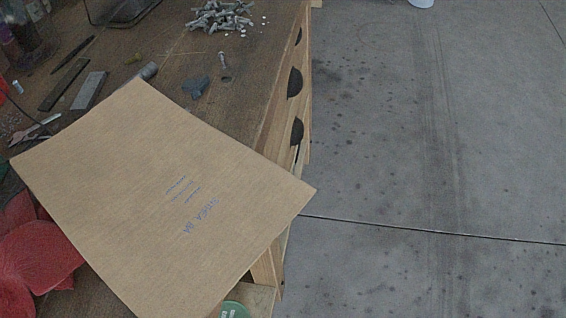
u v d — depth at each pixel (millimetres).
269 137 707
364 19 2141
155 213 380
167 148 433
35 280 291
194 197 392
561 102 1688
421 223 1350
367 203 1414
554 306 1106
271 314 1105
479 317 1125
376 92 1761
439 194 1417
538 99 1704
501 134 1577
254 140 439
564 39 2037
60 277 310
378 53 1938
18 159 384
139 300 323
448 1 2273
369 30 2069
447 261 1255
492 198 1388
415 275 1236
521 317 1103
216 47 552
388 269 1257
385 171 1494
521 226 1305
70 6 700
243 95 484
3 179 429
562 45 1994
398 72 1842
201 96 489
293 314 1188
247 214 378
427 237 1315
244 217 376
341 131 1628
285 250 1236
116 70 539
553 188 1391
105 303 331
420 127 1621
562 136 1554
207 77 497
